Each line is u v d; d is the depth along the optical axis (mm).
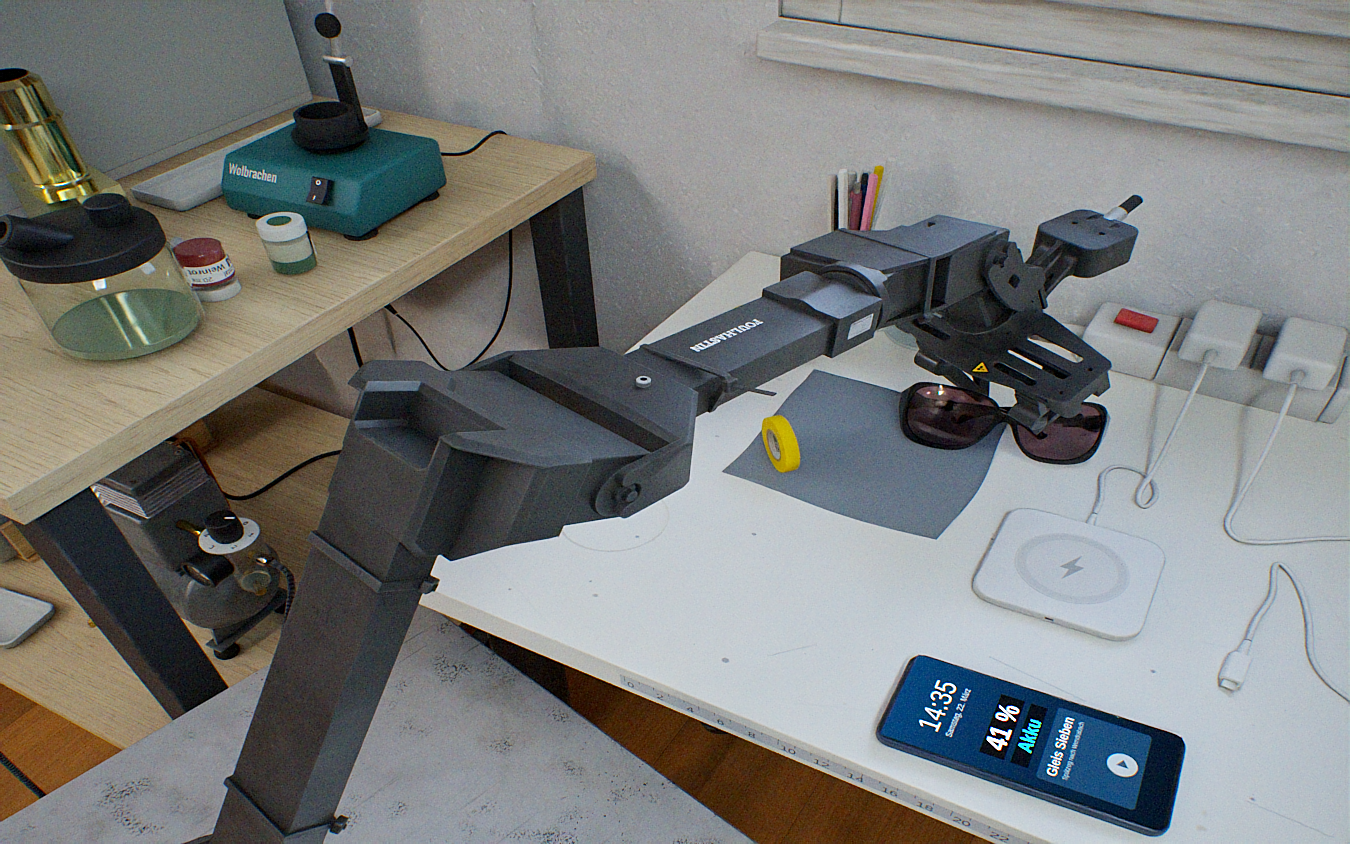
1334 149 701
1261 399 817
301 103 1113
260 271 836
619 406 419
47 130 800
